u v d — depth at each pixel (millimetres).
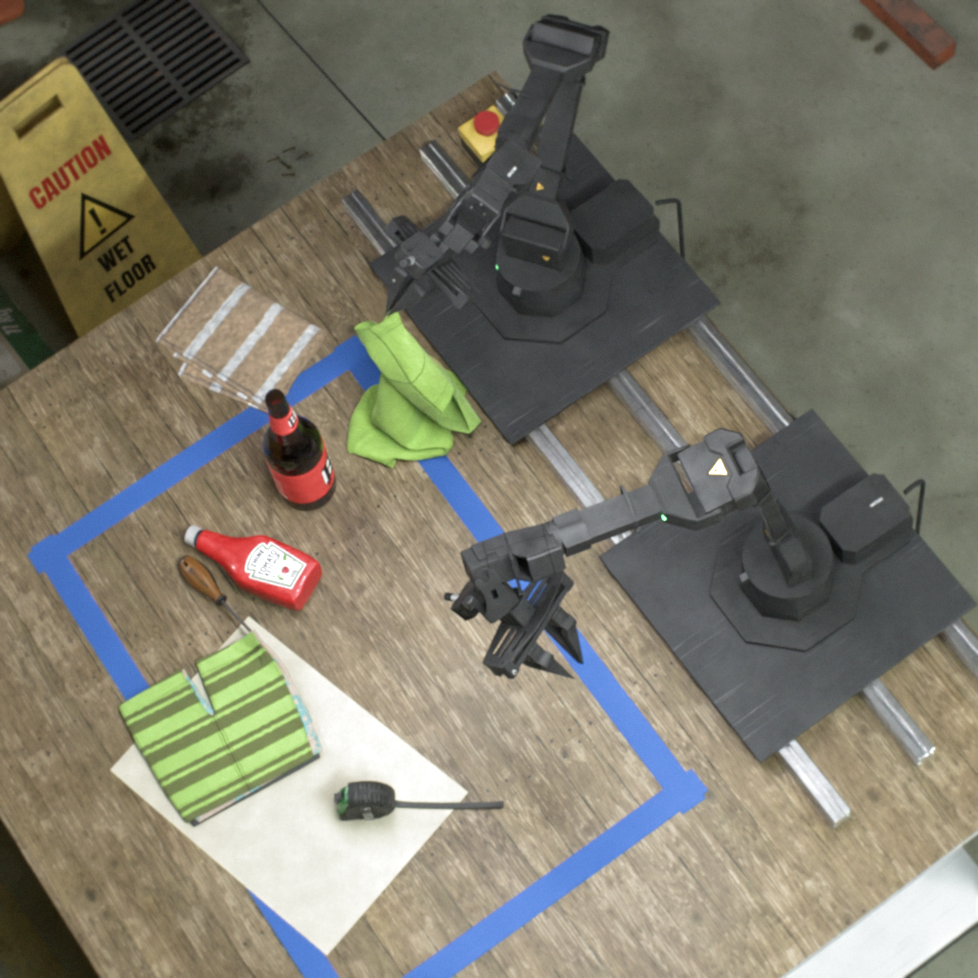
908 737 3324
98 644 3539
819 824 3316
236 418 3674
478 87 3886
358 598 3529
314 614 3526
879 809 3316
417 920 3317
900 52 4868
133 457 3665
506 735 3418
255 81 4995
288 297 3755
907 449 4494
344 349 3706
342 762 3425
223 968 3314
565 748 3401
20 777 3463
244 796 3412
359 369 3689
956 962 4079
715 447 3048
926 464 4477
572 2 4999
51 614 3568
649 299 3648
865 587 3418
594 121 4868
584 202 3731
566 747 3402
